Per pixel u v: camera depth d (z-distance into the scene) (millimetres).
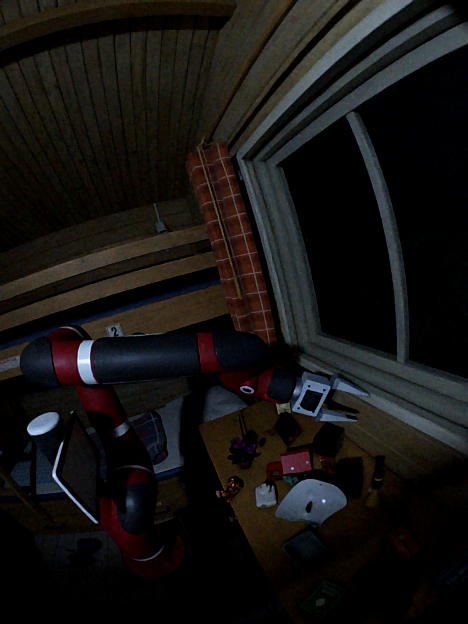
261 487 597
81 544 883
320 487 514
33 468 1227
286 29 337
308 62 363
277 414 1006
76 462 393
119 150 1119
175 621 446
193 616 474
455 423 300
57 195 1257
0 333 992
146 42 537
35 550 790
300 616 194
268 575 330
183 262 1008
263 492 577
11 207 1134
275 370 535
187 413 1512
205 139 780
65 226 1626
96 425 570
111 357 389
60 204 1355
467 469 273
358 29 187
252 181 813
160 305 1003
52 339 423
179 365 402
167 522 628
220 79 724
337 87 350
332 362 749
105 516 402
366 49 227
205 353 413
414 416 400
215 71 723
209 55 670
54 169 1042
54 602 408
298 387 515
